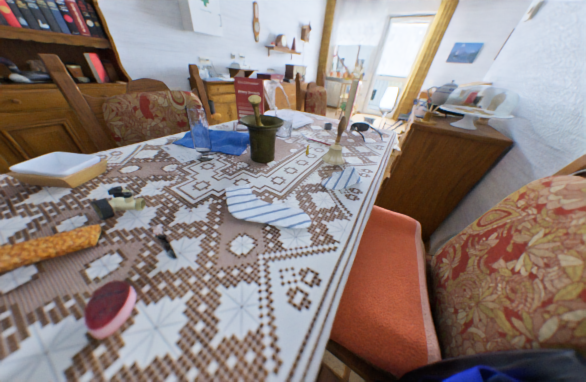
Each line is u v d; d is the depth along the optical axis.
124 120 0.624
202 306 0.235
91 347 0.196
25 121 1.162
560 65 0.764
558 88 0.721
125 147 0.586
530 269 0.312
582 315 0.235
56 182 0.386
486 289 0.369
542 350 0.247
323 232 0.356
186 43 2.068
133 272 0.264
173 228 0.335
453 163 0.966
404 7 3.703
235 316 0.228
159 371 0.185
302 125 0.952
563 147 0.595
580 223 0.284
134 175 0.468
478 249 0.436
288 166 0.574
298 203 0.424
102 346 0.197
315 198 0.445
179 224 0.345
